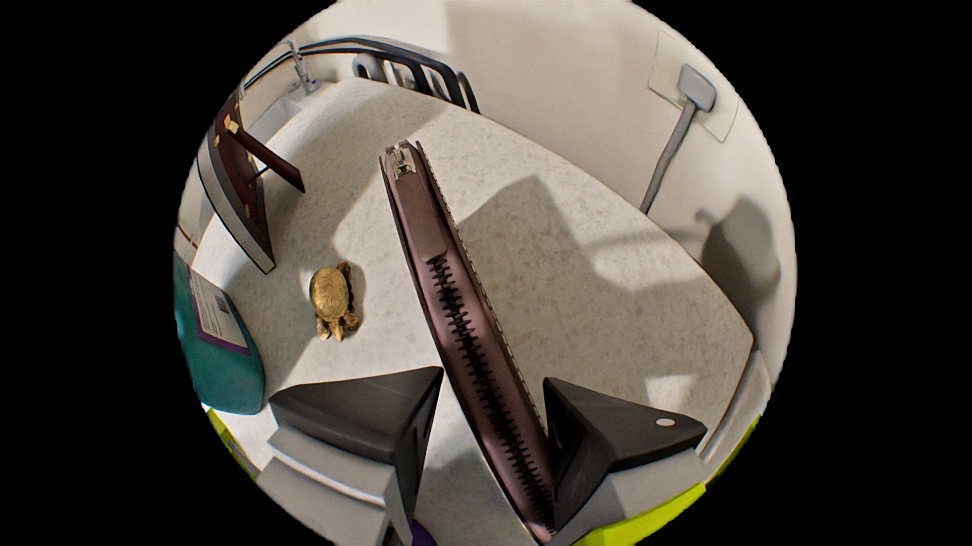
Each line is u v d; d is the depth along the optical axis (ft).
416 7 0.656
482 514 0.422
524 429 0.221
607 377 0.524
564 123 0.911
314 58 1.576
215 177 0.293
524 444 0.215
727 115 0.323
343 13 0.738
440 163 0.740
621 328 0.558
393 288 0.621
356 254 0.657
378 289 0.622
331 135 0.854
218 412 0.466
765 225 0.437
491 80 0.944
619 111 0.684
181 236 1.335
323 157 0.808
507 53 0.756
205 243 0.771
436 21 0.729
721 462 0.331
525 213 0.667
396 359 0.565
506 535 0.388
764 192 0.369
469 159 0.739
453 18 0.679
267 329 0.599
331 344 0.581
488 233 0.654
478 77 0.970
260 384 0.503
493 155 0.739
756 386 0.416
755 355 0.481
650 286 0.585
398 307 0.605
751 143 0.306
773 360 0.548
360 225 0.686
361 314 0.603
